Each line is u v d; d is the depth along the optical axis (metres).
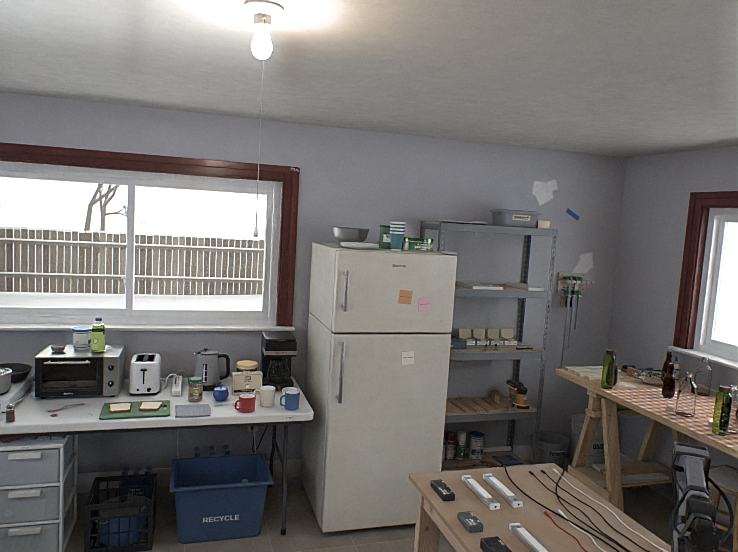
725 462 3.639
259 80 2.615
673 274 4.075
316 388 3.540
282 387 3.552
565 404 4.640
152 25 1.903
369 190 3.978
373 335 3.232
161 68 2.498
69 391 3.171
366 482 3.318
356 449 3.278
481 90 2.548
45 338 3.502
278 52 2.136
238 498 3.195
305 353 3.977
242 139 3.701
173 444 3.791
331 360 3.188
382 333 3.273
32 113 3.351
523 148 4.278
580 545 1.796
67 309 3.611
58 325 3.510
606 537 1.851
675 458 1.603
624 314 4.524
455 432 4.382
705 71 2.048
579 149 4.235
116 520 3.060
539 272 4.435
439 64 2.167
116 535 3.070
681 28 1.638
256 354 3.881
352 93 2.773
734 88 2.256
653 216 4.268
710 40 1.723
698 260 3.891
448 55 2.042
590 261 4.556
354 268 3.155
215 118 3.640
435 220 4.142
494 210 4.033
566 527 1.906
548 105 2.776
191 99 3.181
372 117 3.407
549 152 4.344
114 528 3.064
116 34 2.031
